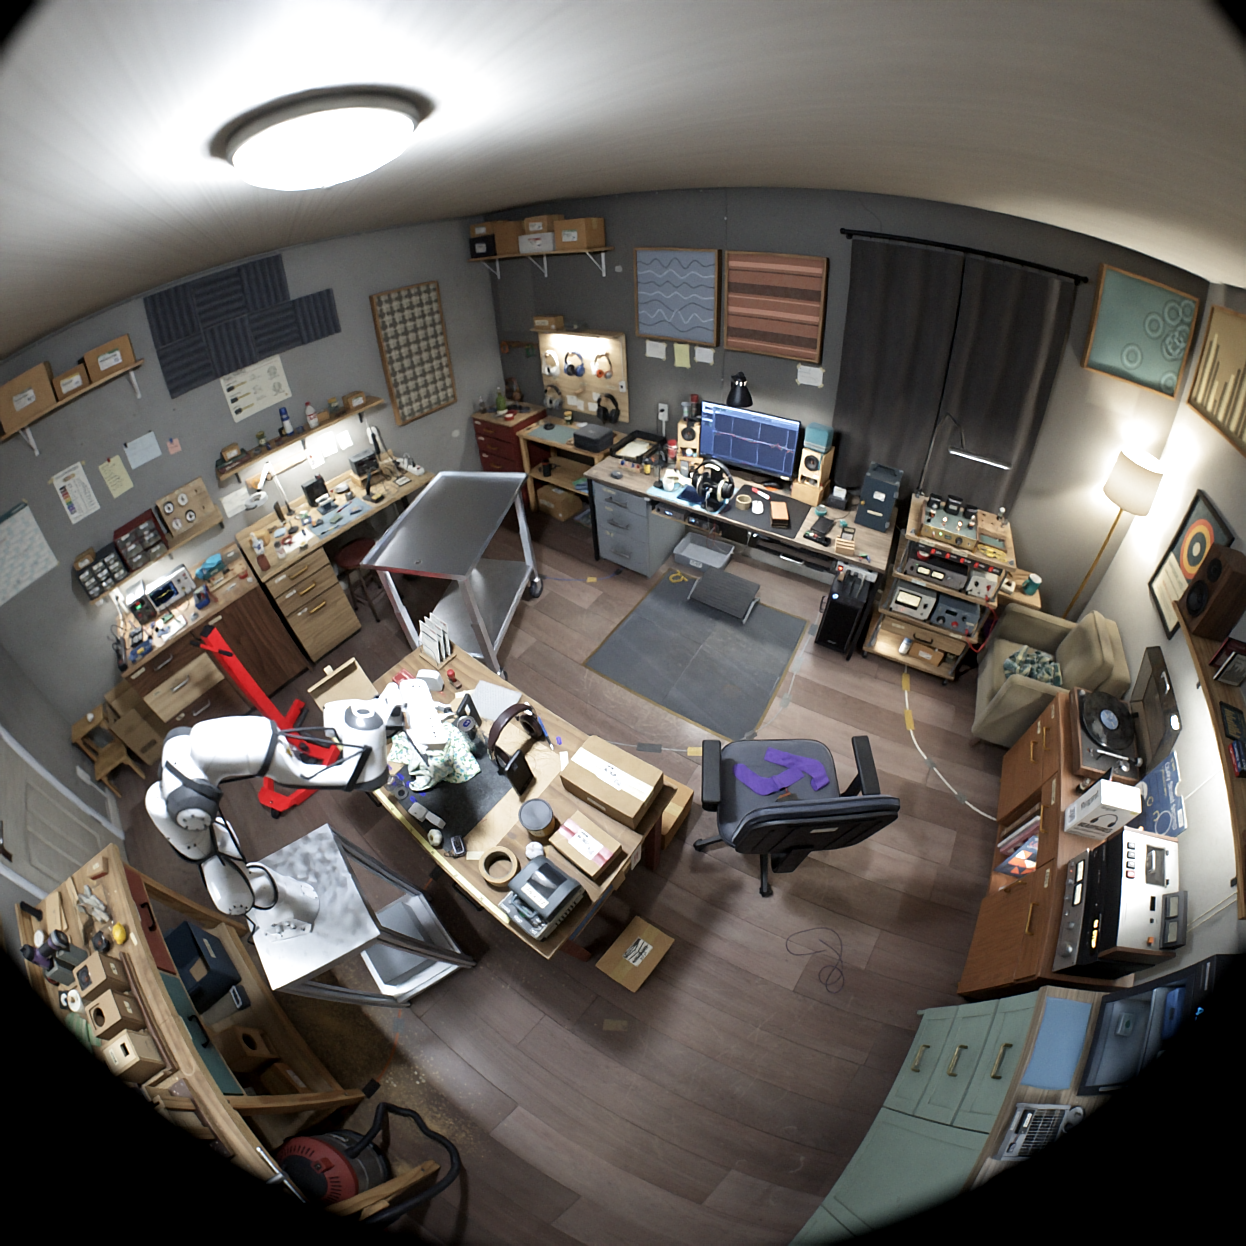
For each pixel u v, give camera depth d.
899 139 0.757
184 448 1.961
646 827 1.073
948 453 2.179
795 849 1.091
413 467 3.000
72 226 0.343
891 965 1.063
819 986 1.065
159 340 1.654
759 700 2.320
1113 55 0.152
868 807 0.908
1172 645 1.011
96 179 0.271
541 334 3.503
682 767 2.022
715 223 2.380
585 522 3.783
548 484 3.999
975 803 1.576
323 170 0.508
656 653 2.656
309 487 2.634
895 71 0.405
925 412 2.136
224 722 0.580
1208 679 0.633
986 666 1.982
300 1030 0.770
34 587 1.181
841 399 2.427
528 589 3.174
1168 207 0.447
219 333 1.965
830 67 0.442
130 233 0.565
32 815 0.596
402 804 1.101
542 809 1.053
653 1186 0.411
